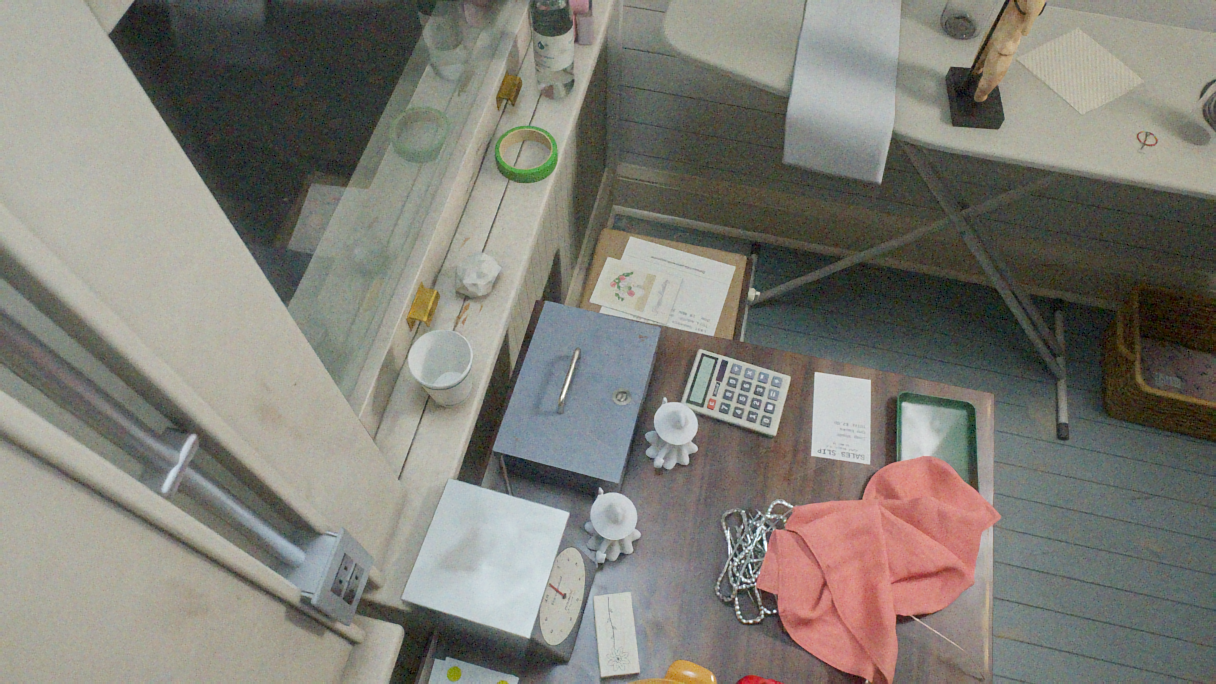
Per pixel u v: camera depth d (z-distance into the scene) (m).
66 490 0.427
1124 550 1.912
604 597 1.097
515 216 1.209
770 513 1.187
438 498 1.004
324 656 0.839
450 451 1.033
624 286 1.578
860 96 1.356
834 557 1.123
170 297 0.478
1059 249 2.103
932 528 1.146
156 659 0.540
